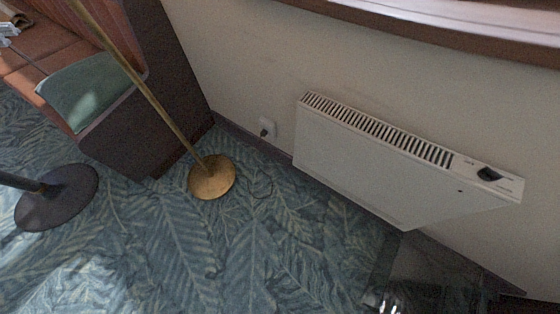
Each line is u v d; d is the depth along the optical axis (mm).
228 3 618
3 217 1221
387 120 582
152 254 1064
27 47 1257
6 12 1308
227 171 1247
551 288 711
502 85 387
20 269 1080
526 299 823
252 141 1289
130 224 1148
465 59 387
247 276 987
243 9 600
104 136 887
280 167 1266
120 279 1019
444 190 531
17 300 1015
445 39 359
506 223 613
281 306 922
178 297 964
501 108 413
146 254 1066
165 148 1198
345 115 585
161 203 1198
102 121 852
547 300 768
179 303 953
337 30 482
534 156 445
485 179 465
